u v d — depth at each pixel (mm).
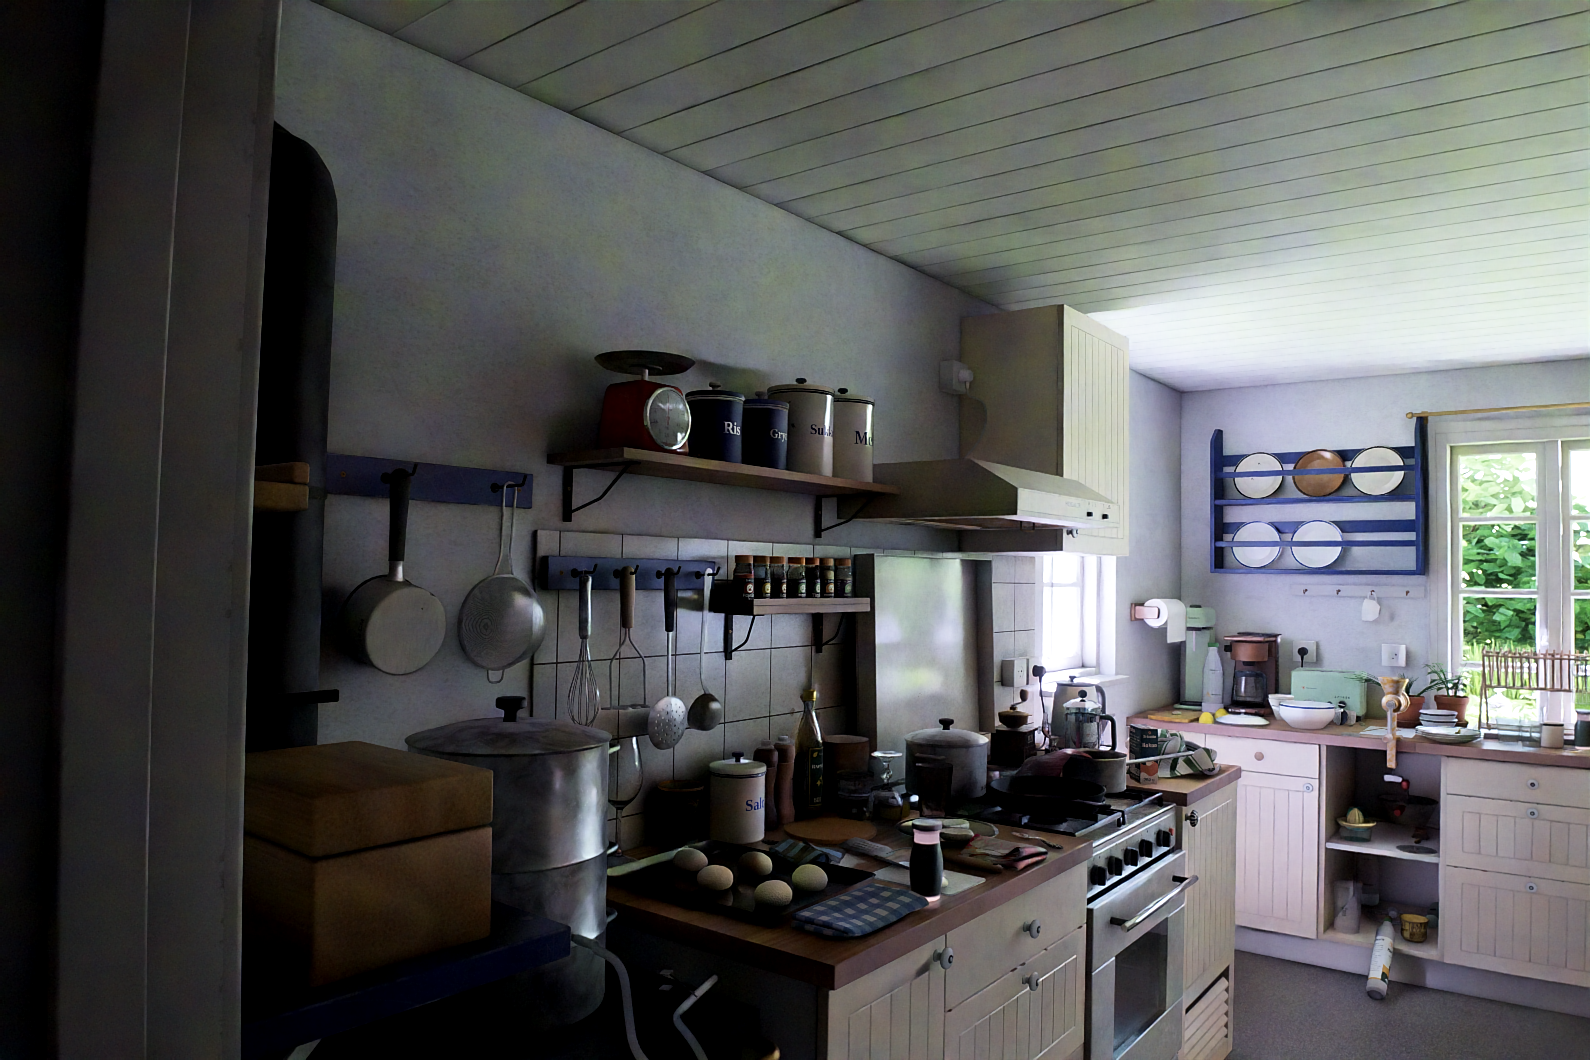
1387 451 4123
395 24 1592
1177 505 4597
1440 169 2067
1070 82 1757
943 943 1669
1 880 320
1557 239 2456
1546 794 3234
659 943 1618
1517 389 3872
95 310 335
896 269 2796
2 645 322
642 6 1541
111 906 336
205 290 374
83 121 341
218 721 376
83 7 341
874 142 2026
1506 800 3303
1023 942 1897
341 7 1541
